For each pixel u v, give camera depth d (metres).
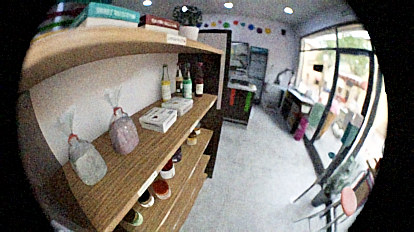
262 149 1.906
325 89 13.644
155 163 0.307
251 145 2.012
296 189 1.071
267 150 1.875
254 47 2.956
